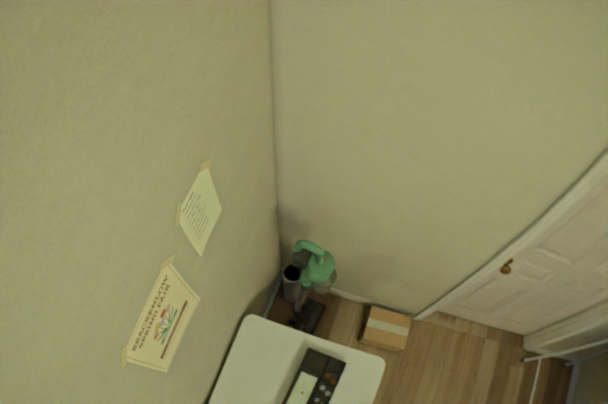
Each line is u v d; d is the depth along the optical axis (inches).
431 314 88.70
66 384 16.77
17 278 12.11
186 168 25.78
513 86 26.80
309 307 87.48
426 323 87.65
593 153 27.63
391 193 47.43
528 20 21.01
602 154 26.82
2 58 8.39
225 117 29.40
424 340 85.63
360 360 56.53
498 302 72.41
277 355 56.76
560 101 25.38
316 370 54.50
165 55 18.24
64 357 16.39
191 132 24.66
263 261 64.86
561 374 78.70
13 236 11.50
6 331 11.61
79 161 14.61
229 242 41.79
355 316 88.57
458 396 78.52
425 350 84.44
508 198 39.06
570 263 49.89
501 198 39.61
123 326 22.76
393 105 34.74
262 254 62.08
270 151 46.24
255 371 55.43
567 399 74.27
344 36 29.81
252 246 53.30
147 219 22.54
